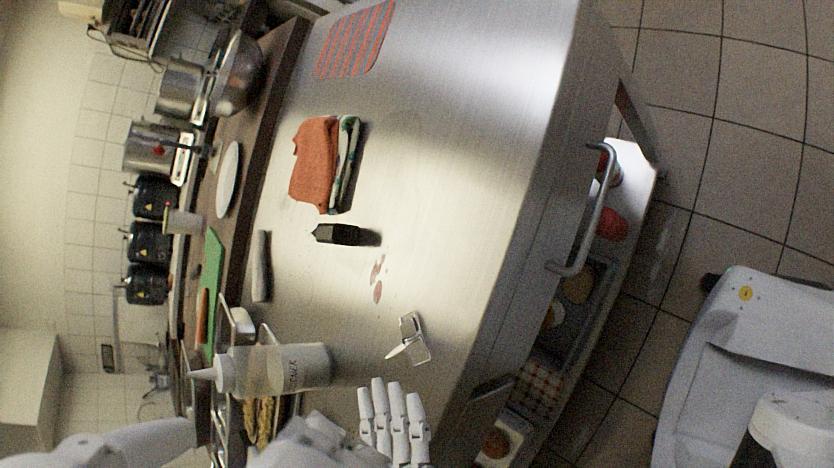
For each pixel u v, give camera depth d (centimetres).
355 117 46.1
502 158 30.5
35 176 143.4
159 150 97.9
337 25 59.5
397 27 45.0
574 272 33.4
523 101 29.4
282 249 62.6
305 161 55.4
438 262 34.7
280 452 5.3
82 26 135.0
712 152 78.0
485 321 30.5
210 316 84.6
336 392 45.3
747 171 69.9
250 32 182.2
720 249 75.1
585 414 97.3
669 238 86.8
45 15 111.3
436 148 36.7
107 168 182.3
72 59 139.0
